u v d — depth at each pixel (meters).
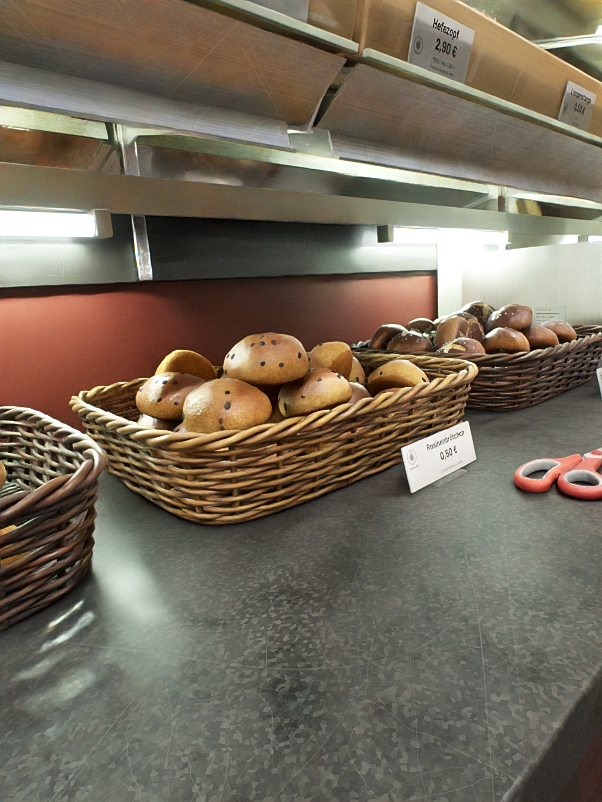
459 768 0.198
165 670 0.261
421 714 0.224
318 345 0.619
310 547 0.375
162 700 0.241
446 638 0.270
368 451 0.492
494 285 1.188
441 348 0.778
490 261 1.184
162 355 0.835
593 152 0.756
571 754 0.225
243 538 0.396
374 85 0.442
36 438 0.496
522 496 0.438
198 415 0.473
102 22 0.302
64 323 0.729
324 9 0.371
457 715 0.222
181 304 0.847
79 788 0.200
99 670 0.264
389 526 0.400
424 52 0.445
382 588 0.318
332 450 0.456
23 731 0.229
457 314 0.884
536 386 0.717
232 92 0.388
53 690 0.252
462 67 0.484
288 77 0.396
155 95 0.363
